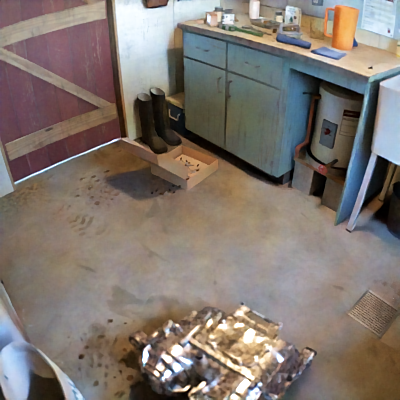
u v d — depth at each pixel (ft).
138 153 6.767
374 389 4.166
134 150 6.795
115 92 8.573
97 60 7.812
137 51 8.108
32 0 6.076
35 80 7.045
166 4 7.835
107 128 8.887
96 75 7.985
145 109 8.451
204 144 9.064
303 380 4.381
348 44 5.872
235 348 3.881
